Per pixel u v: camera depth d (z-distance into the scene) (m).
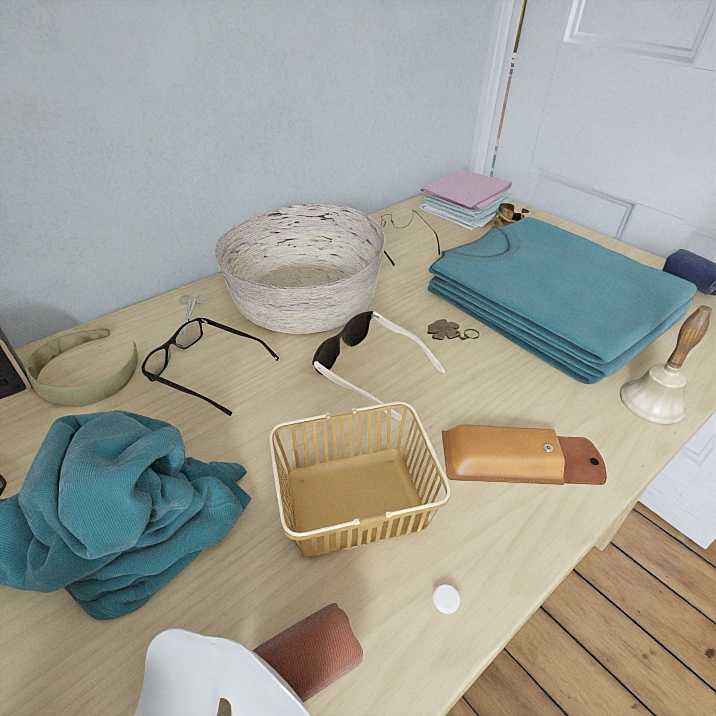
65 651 0.468
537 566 0.527
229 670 0.397
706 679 1.144
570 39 1.104
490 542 0.546
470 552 0.537
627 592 1.280
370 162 1.092
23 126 0.673
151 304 0.868
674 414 0.670
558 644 1.189
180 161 0.826
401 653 0.465
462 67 1.126
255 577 0.516
